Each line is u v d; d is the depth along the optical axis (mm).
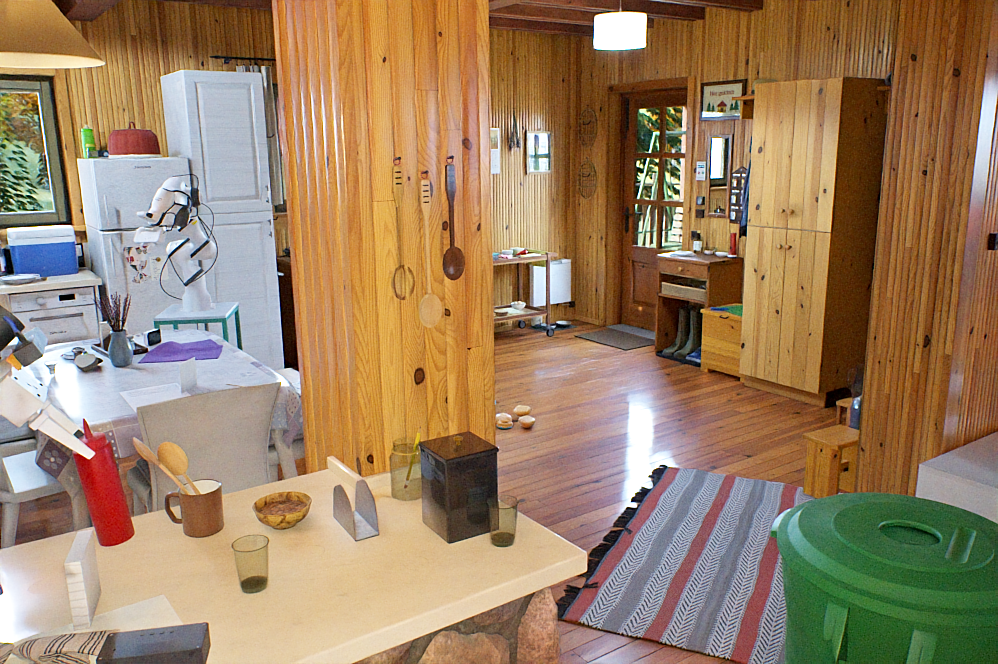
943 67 3081
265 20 5765
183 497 1592
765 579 3148
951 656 1684
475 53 1796
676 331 6612
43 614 1354
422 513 1659
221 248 5306
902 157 3258
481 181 1859
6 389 1171
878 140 4984
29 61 2902
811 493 3876
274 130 5839
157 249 5061
